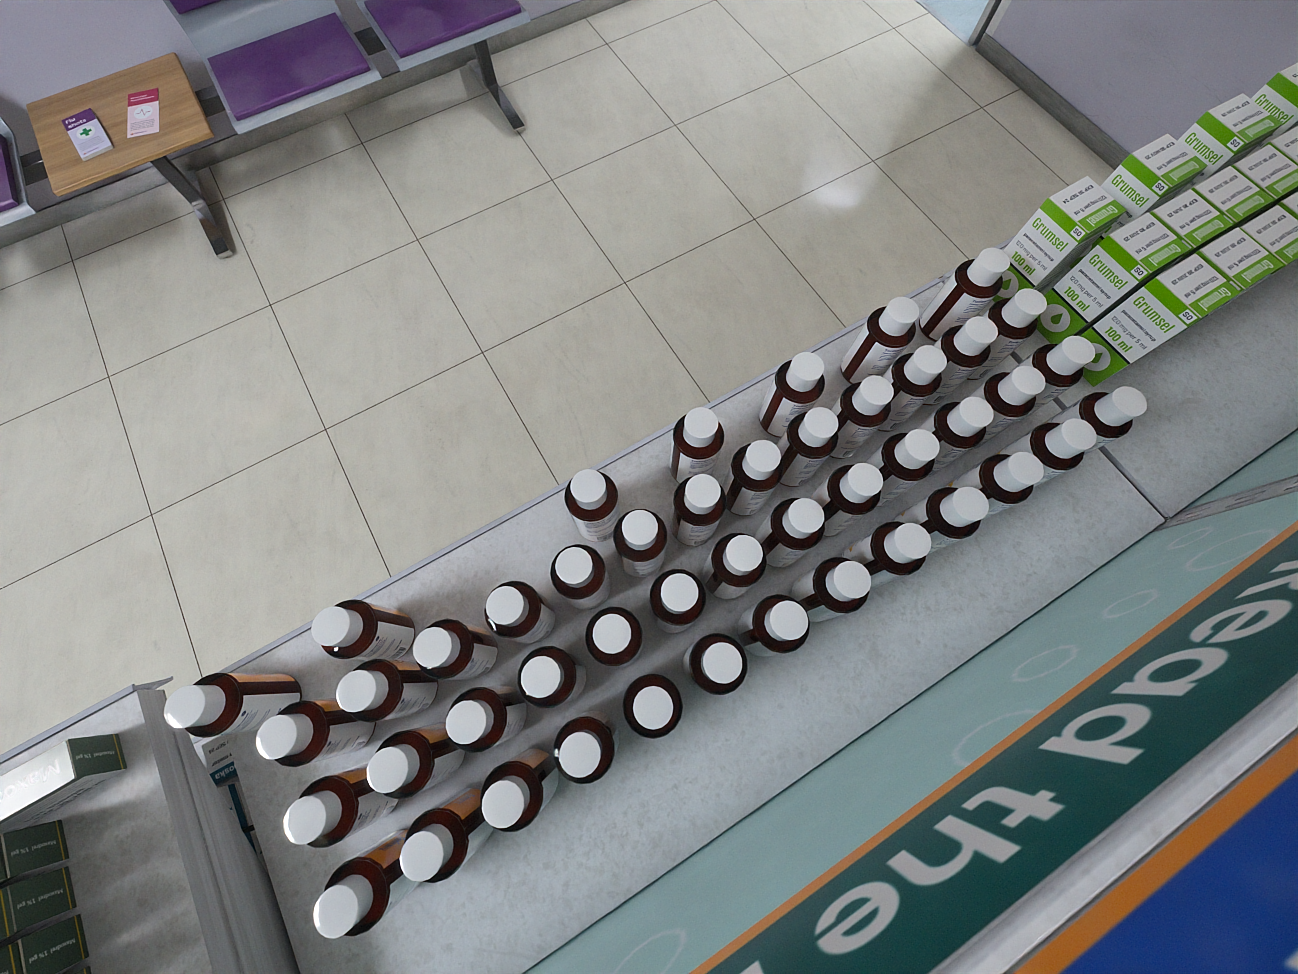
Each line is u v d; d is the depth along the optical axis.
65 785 0.397
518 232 2.206
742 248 2.175
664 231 2.205
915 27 2.595
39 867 0.395
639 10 2.643
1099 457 0.593
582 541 0.565
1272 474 0.514
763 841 0.415
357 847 0.477
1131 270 0.530
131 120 1.836
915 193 2.264
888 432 0.604
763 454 0.478
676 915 0.385
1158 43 1.999
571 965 0.410
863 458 0.594
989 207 2.238
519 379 1.988
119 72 1.913
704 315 2.074
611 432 1.917
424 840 0.384
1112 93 2.186
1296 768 0.202
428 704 0.506
